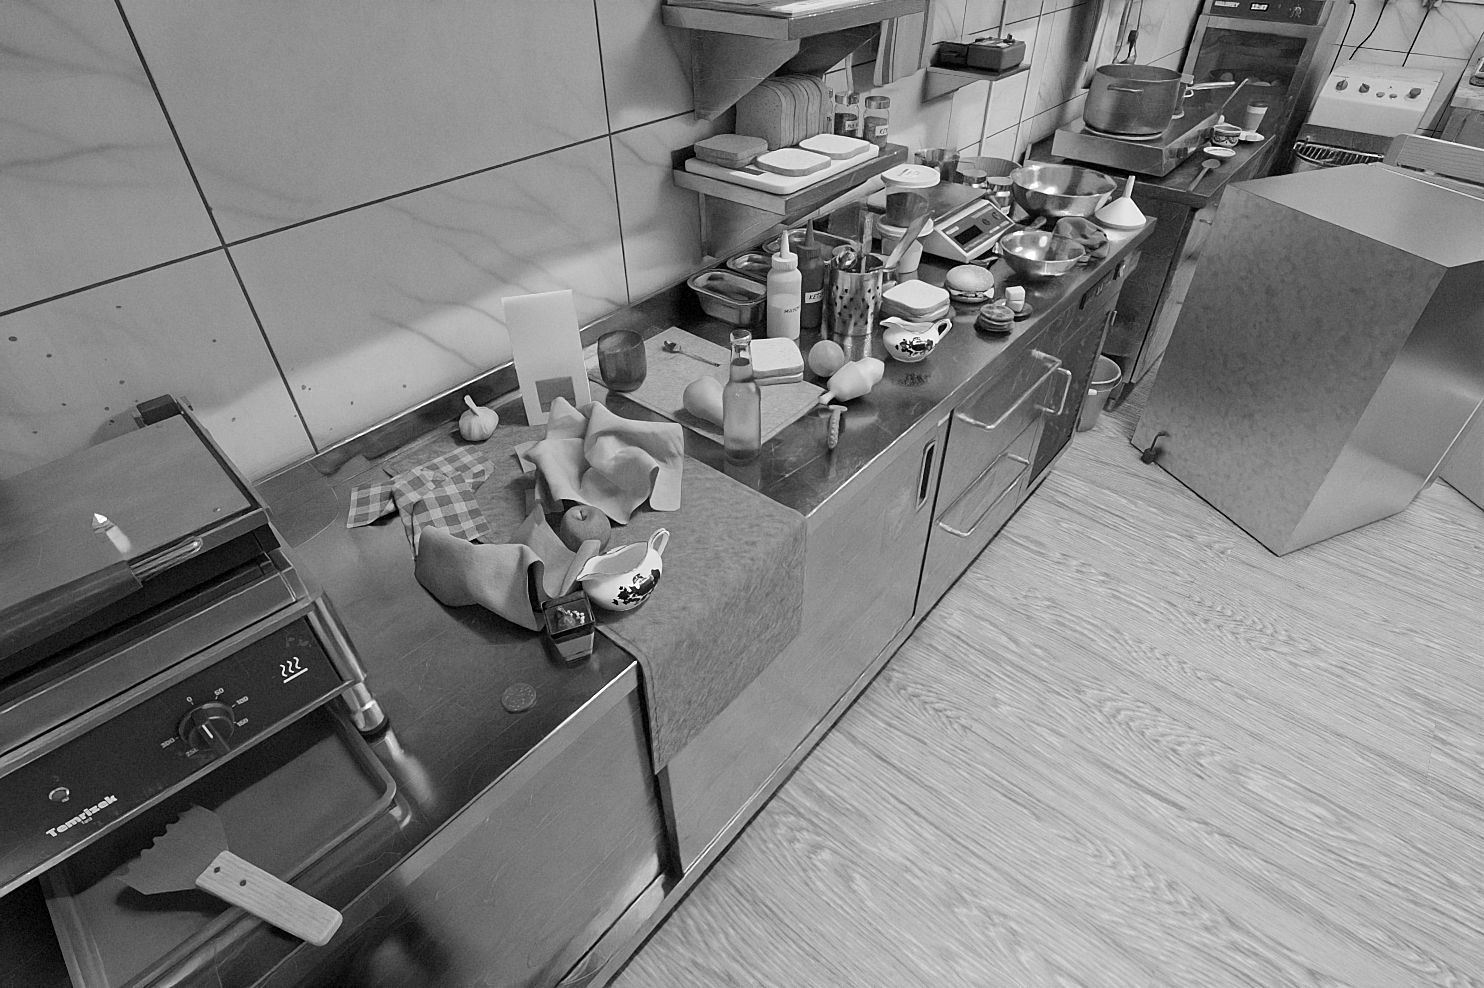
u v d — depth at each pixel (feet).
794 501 3.479
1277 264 6.475
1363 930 4.602
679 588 3.046
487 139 3.519
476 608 2.990
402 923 2.694
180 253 2.774
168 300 2.806
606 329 4.535
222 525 2.042
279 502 3.410
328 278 3.223
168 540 1.994
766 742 4.463
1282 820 5.158
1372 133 10.474
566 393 4.090
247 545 2.118
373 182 3.205
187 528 2.032
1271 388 6.799
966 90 6.787
